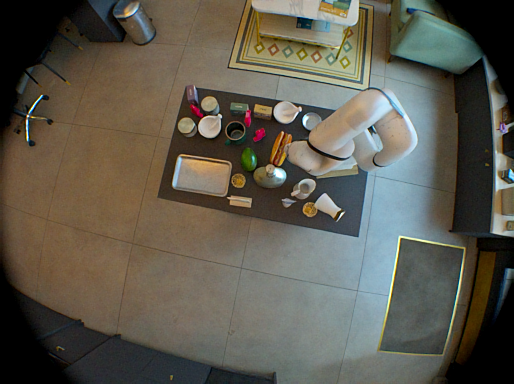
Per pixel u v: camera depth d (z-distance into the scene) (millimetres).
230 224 1795
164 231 1806
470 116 1633
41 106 1992
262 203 1002
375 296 1693
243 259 1761
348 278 1717
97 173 1883
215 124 1010
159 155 1879
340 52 1927
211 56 1968
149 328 1723
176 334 1711
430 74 1884
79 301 1763
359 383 1617
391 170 1798
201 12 2032
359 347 1652
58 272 1797
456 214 1703
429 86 1870
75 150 1917
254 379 1521
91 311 1751
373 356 1639
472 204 1517
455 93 1841
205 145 1041
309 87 1902
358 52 1922
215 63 1958
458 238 1715
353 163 917
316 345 1667
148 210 1830
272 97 1902
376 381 1612
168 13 2047
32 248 1830
